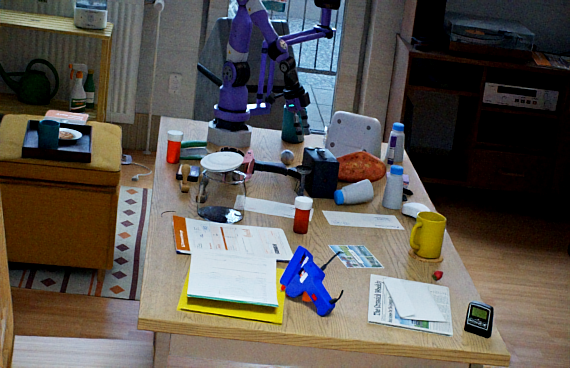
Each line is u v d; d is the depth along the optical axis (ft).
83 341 10.825
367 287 10.126
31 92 20.079
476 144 20.524
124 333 14.751
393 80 21.193
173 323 9.026
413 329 9.453
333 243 10.968
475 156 20.432
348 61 21.871
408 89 21.619
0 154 15.504
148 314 9.064
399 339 9.263
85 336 14.535
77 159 15.536
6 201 15.483
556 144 20.546
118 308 15.380
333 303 9.406
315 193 12.054
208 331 9.060
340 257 10.663
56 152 15.476
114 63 20.743
